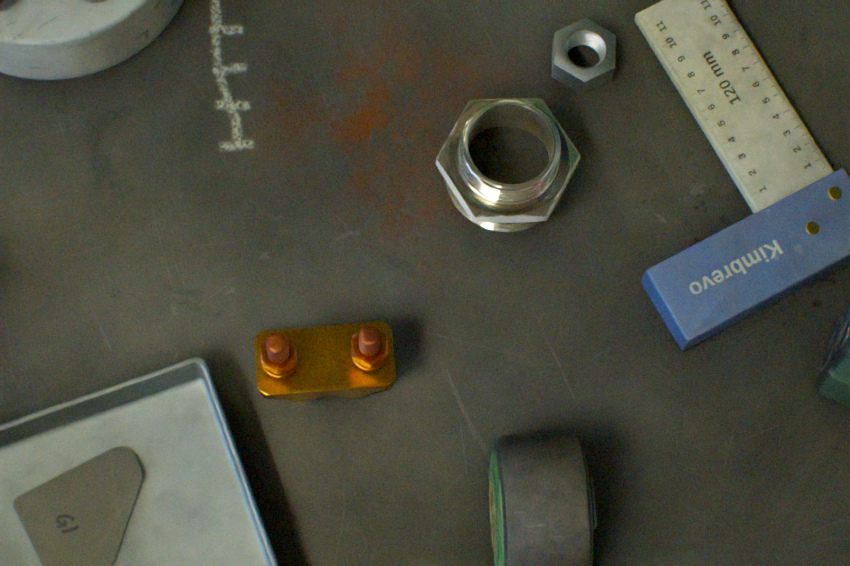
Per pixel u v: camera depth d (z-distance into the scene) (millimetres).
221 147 1021
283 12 1044
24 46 987
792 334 999
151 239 1006
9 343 988
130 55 1030
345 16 1044
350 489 971
